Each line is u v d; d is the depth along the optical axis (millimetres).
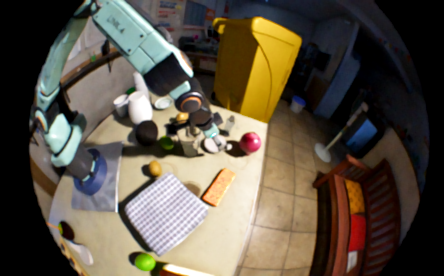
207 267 191
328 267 367
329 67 1903
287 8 2462
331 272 297
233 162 417
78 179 170
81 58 414
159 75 112
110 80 1078
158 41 89
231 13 3347
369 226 438
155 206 218
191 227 214
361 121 1625
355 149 1904
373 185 677
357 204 639
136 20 60
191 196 263
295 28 3085
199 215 236
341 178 908
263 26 645
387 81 1192
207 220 280
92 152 249
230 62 1253
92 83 783
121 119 444
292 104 2288
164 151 392
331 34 1671
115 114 457
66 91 352
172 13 1361
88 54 491
